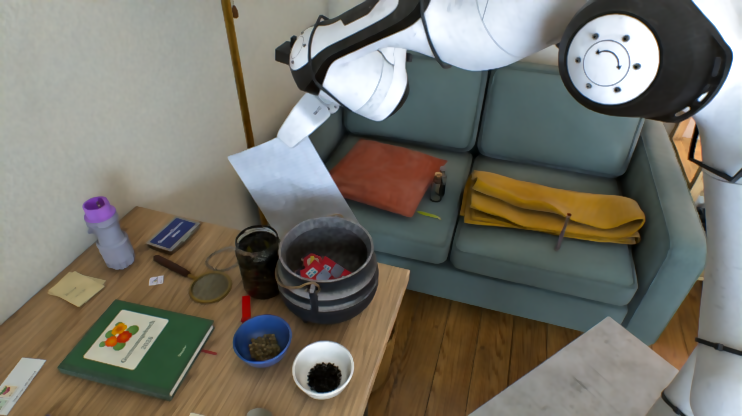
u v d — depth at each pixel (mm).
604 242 1525
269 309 901
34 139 862
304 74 628
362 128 1986
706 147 392
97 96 977
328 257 953
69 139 933
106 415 733
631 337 850
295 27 1784
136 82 1073
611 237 1484
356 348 835
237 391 768
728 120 359
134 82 1067
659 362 810
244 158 1000
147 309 875
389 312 899
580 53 361
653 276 1375
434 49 519
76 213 985
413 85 1827
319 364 793
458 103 1823
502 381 1606
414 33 513
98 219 887
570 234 1513
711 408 393
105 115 1007
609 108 369
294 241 879
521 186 1656
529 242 1520
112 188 1067
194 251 1023
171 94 1194
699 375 412
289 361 813
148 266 986
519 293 1579
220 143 1452
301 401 756
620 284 1413
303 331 862
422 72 1799
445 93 1810
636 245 1524
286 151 953
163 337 826
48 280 951
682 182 1513
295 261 922
